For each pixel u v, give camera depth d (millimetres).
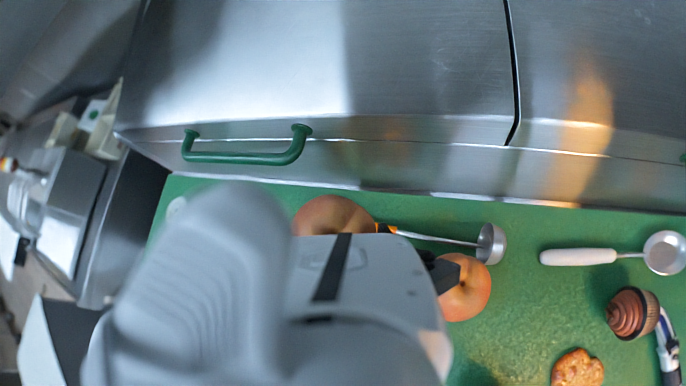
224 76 311
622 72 161
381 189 410
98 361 54
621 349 213
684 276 199
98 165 750
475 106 210
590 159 211
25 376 605
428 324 89
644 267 233
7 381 1363
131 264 796
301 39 277
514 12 201
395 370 58
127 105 392
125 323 51
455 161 287
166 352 52
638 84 154
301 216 231
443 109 219
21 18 246
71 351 651
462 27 218
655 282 219
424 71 228
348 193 410
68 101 1141
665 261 217
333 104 255
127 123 384
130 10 648
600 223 276
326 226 222
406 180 369
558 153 220
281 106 276
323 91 260
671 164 167
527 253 302
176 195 530
